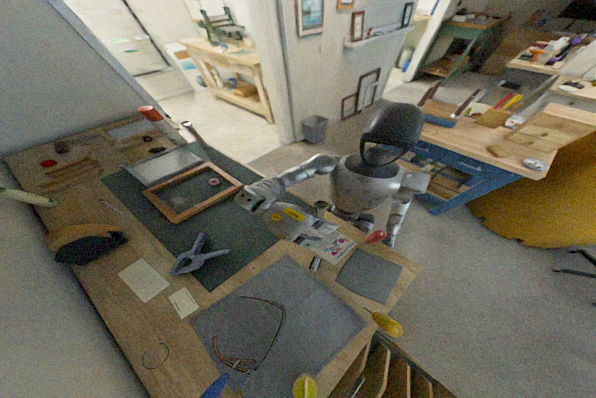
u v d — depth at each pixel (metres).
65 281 0.496
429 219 1.601
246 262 0.538
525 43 2.961
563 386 0.986
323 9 1.260
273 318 0.458
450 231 1.533
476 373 1.014
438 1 2.419
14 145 0.815
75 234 0.461
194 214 0.635
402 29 1.876
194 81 2.858
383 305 0.477
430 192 1.495
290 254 0.556
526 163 0.912
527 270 1.348
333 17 1.371
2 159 0.815
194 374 0.397
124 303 0.475
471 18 2.609
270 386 0.386
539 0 2.895
